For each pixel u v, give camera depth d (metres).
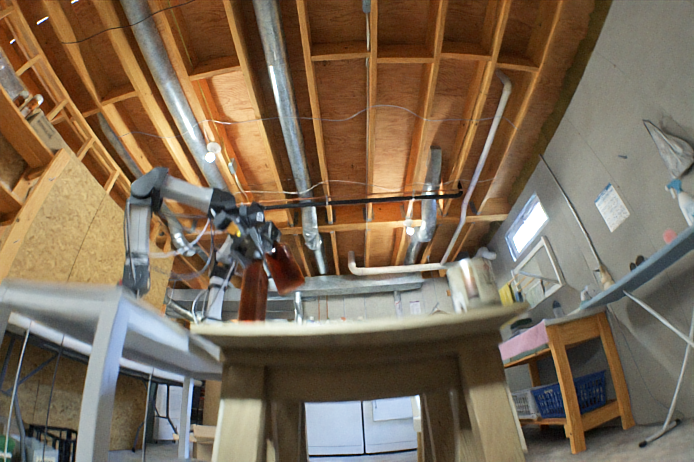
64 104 1.459
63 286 0.357
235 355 0.653
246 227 0.802
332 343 0.616
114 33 1.252
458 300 0.602
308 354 0.653
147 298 2.454
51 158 1.173
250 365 0.637
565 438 1.480
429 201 2.784
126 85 1.703
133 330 0.392
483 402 0.533
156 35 1.374
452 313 0.528
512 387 2.812
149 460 1.550
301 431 0.994
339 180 2.841
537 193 2.413
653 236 1.155
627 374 1.260
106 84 1.655
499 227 3.337
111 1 1.148
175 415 2.621
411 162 2.558
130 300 0.376
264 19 1.366
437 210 3.069
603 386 1.335
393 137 2.418
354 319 4.061
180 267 4.058
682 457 0.446
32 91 1.479
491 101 2.088
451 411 0.890
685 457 0.432
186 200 0.787
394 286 3.990
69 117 1.652
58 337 0.929
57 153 1.192
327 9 1.517
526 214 2.699
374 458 2.280
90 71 1.464
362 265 4.378
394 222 3.038
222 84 1.901
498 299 0.565
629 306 1.333
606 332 1.477
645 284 1.211
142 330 0.398
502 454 0.440
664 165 1.030
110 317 0.334
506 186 2.977
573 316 1.565
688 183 0.879
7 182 1.044
